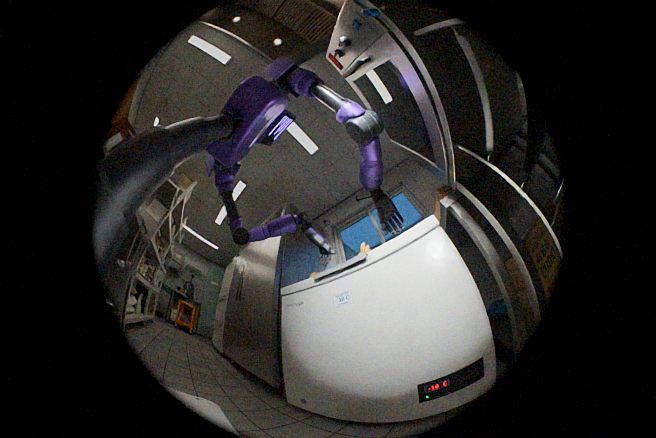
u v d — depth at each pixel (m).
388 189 1.692
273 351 0.520
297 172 1.778
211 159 0.595
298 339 0.505
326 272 0.627
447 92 0.155
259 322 0.724
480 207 0.260
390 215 0.866
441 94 0.164
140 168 0.062
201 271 2.596
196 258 2.694
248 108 0.401
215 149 0.484
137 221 0.232
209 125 0.259
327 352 0.393
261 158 1.565
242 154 0.670
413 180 1.484
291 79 0.397
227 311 1.143
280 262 1.052
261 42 0.497
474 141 0.236
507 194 0.381
